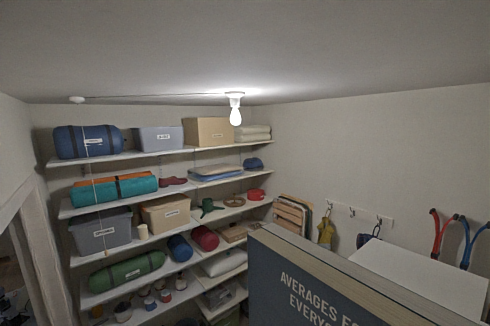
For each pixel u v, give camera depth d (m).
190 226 1.861
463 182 1.199
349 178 1.717
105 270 1.621
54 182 1.592
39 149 1.514
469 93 1.128
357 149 1.631
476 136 1.133
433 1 0.287
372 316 0.159
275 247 0.244
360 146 1.610
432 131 1.270
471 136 1.147
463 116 1.159
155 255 1.817
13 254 4.091
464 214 1.217
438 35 0.412
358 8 0.300
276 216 2.305
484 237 1.168
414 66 0.671
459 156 1.196
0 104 0.889
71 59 0.495
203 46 0.435
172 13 0.299
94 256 1.478
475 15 0.332
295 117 2.043
